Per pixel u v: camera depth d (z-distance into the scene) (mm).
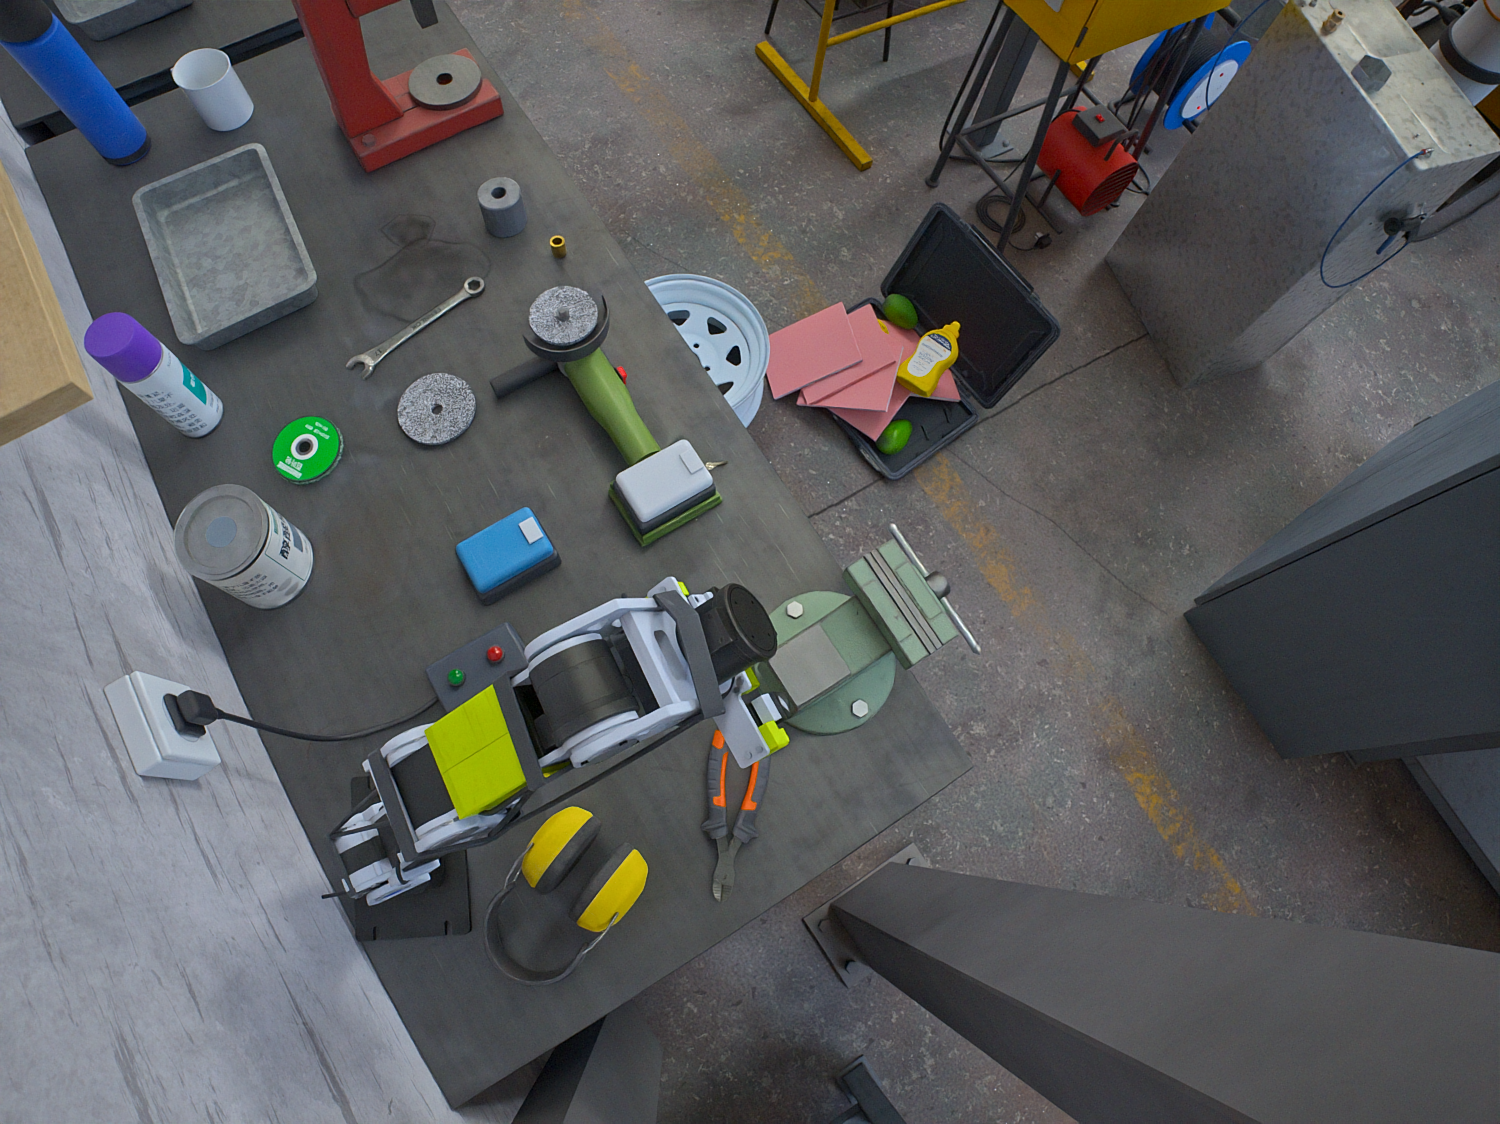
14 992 401
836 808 924
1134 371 2111
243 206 1086
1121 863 1736
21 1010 399
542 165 1149
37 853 467
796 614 959
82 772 550
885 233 2166
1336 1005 421
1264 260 1705
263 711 896
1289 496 2048
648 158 2176
